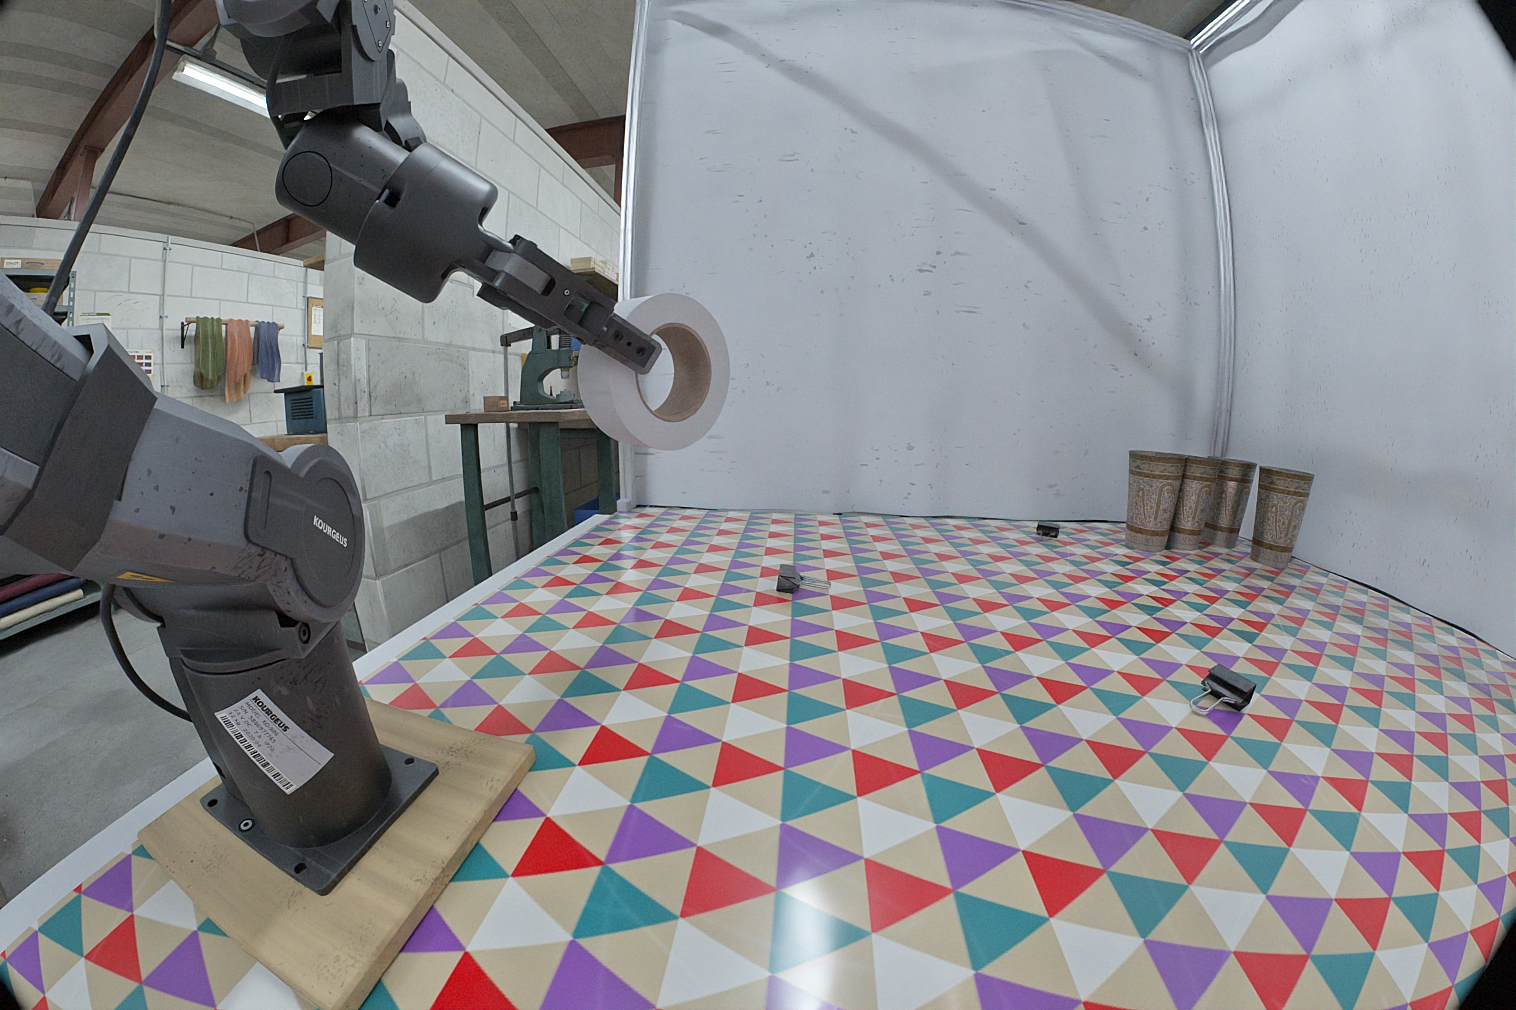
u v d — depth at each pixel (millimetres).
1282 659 228
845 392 696
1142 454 496
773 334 697
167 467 64
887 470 714
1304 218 363
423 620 339
